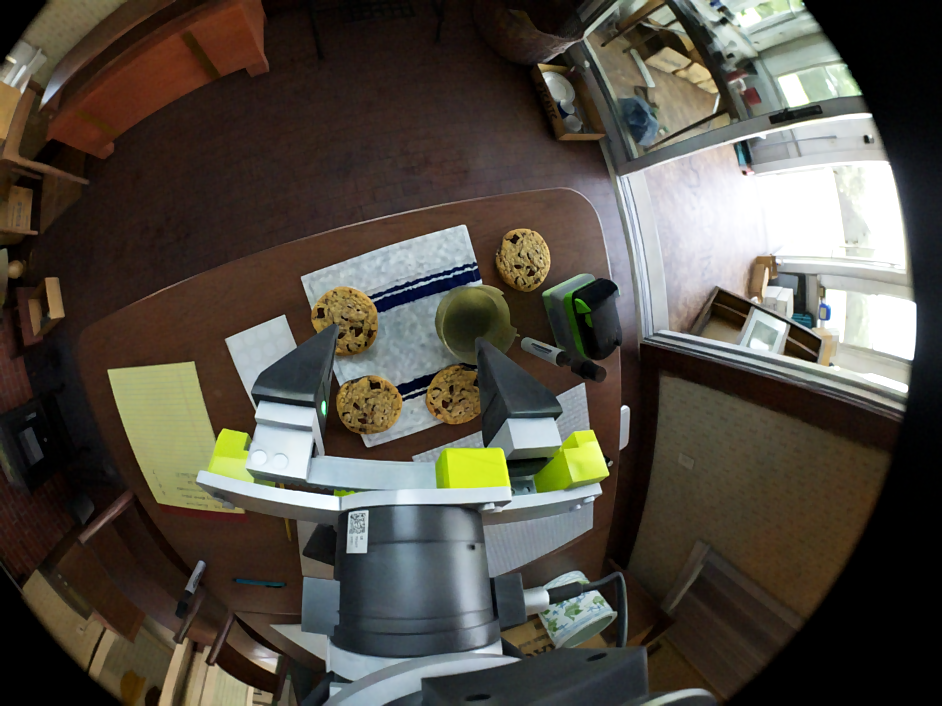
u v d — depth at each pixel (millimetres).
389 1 840
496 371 141
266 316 377
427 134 1105
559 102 1081
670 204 1345
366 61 1019
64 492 787
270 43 924
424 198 1134
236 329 371
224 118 950
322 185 1067
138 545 1042
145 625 1062
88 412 933
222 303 364
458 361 421
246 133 982
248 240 1043
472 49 1079
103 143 718
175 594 1116
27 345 655
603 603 413
